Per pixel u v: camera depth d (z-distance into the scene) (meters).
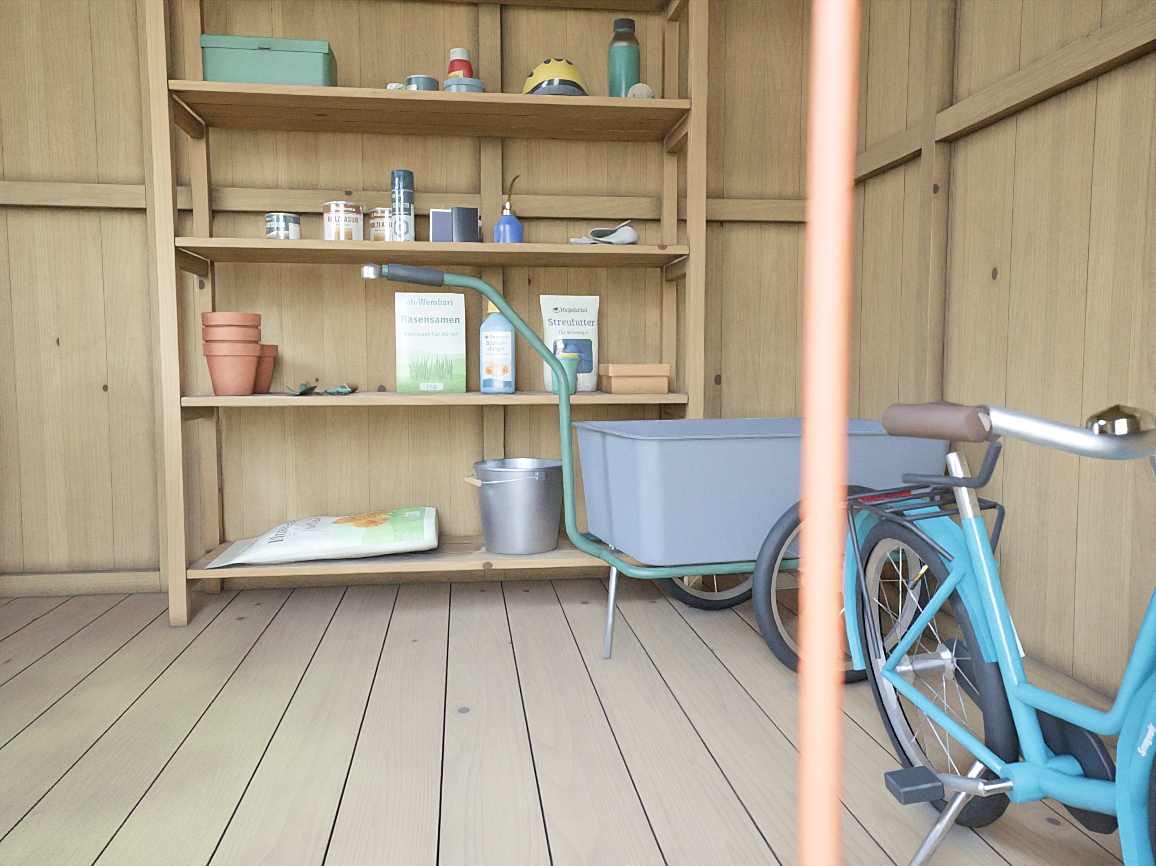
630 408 2.788
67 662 2.022
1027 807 1.363
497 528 2.444
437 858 1.254
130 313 2.596
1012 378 1.905
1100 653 1.659
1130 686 0.868
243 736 1.616
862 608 1.544
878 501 1.303
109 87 2.548
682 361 2.796
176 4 2.552
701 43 2.334
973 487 0.778
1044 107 1.801
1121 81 1.597
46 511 2.608
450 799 1.381
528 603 2.482
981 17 2.014
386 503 2.720
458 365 2.537
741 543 1.871
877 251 2.506
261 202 2.577
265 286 2.633
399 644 2.129
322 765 1.498
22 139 2.531
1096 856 1.234
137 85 2.556
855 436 1.907
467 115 2.409
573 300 2.617
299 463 2.682
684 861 1.212
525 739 1.596
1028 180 1.850
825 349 0.157
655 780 1.441
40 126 2.534
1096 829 1.051
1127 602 1.589
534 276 2.724
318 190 2.593
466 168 2.678
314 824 1.310
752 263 2.800
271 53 2.287
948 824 1.151
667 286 2.691
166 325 2.228
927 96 2.157
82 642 2.163
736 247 2.790
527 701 1.771
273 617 2.362
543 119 2.448
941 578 1.200
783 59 2.767
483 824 1.307
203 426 2.562
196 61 2.492
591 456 2.091
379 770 1.479
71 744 1.593
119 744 1.590
